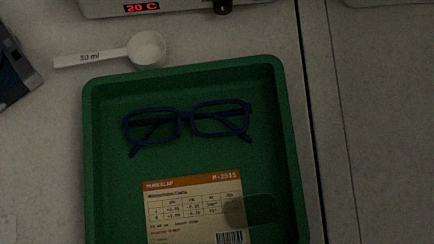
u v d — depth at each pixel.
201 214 0.801
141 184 0.834
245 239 0.777
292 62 0.851
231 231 0.785
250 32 0.882
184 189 0.818
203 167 0.823
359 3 0.845
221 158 0.822
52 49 0.947
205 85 0.859
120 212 0.827
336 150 0.795
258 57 0.821
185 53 0.893
